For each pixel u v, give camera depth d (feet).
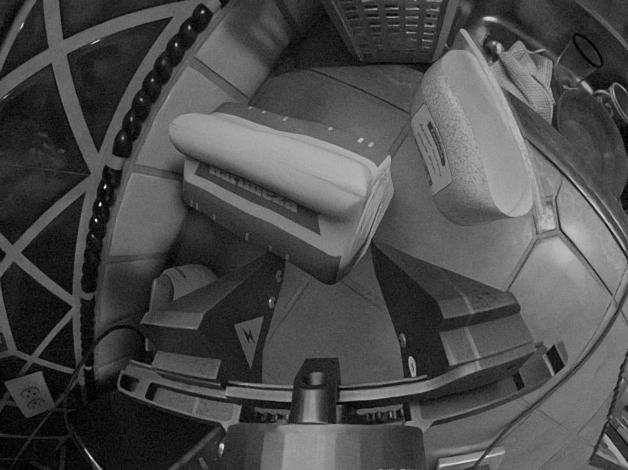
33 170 0.288
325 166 0.262
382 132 0.709
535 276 0.564
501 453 0.510
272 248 0.383
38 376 0.397
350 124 0.739
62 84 0.256
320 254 0.344
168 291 0.650
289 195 0.297
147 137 0.577
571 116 0.759
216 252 0.900
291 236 0.355
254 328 0.313
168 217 0.854
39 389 0.395
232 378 0.242
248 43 0.637
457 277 0.230
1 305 0.256
